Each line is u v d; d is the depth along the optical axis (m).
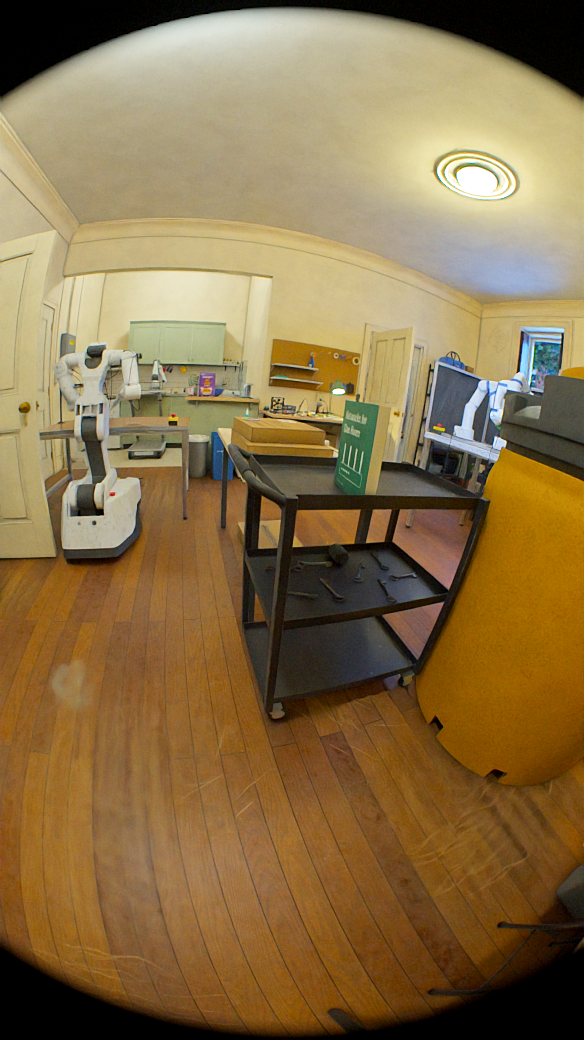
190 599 1.546
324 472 0.990
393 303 3.636
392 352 3.439
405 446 4.686
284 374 3.686
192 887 0.387
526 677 0.623
